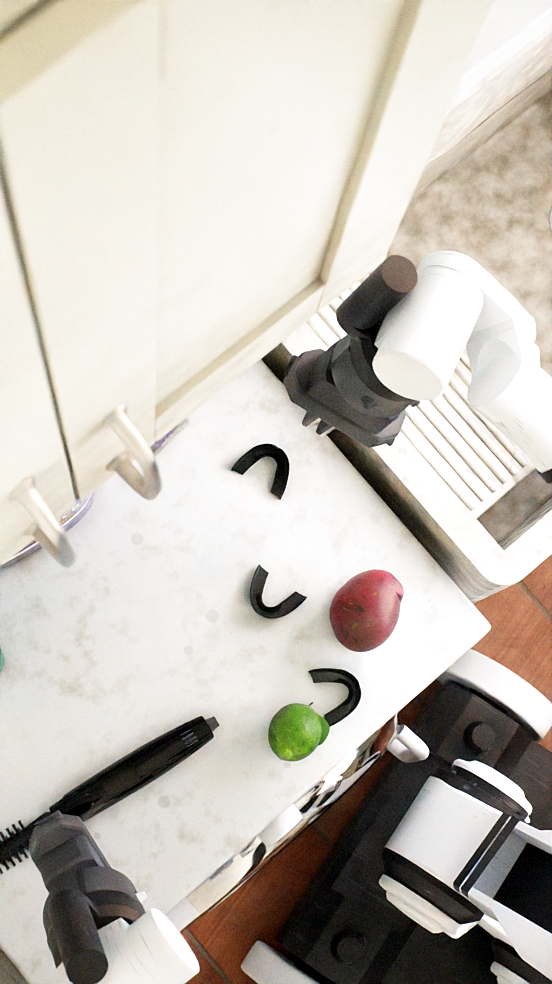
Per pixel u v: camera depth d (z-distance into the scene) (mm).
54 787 1589
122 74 543
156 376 1009
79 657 1618
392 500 1747
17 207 577
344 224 998
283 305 1105
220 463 1673
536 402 1346
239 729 1617
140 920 1292
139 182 649
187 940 2388
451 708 2295
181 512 1658
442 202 1982
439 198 1983
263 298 1042
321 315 1766
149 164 639
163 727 1611
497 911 1732
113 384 908
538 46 1789
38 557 1635
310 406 1480
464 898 1839
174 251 801
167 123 639
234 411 1686
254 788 1606
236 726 1618
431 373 1285
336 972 2191
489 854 1784
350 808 2449
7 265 619
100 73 529
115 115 570
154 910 1298
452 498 1656
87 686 1612
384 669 1643
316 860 2428
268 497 1670
